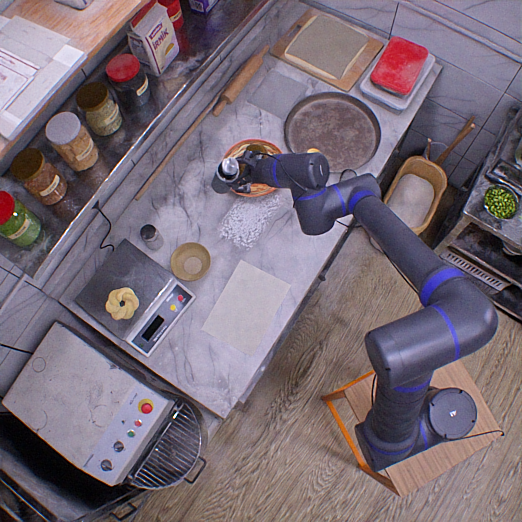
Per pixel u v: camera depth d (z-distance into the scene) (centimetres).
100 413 162.8
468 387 158.9
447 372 161.0
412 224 243.8
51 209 119.6
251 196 178.3
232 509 228.1
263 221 181.1
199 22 138.8
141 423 166.2
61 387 166.1
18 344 169.8
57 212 119.3
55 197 117.7
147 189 187.4
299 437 239.2
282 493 230.1
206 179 187.9
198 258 177.0
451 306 86.8
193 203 184.7
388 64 188.0
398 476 150.4
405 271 105.4
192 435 213.5
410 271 103.2
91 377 167.1
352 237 273.4
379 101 197.5
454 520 221.0
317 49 203.8
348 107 196.8
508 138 178.8
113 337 168.7
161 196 186.2
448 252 239.8
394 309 259.1
